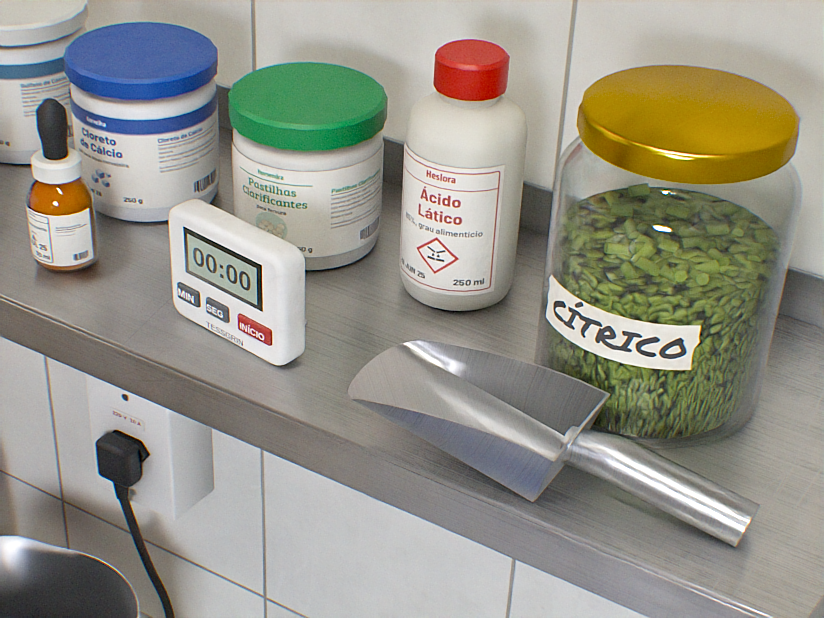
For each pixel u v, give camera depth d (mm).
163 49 867
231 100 822
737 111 688
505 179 785
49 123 798
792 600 661
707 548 685
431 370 749
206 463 1169
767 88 708
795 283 825
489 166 775
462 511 720
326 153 815
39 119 799
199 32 969
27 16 896
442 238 799
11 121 919
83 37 876
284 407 756
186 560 1261
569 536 691
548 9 829
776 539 692
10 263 852
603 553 685
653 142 661
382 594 1149
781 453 742
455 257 804
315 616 1207
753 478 726
